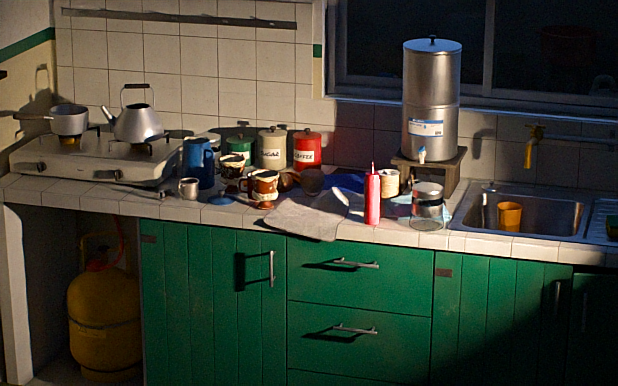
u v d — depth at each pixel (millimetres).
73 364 5241
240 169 4645
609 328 4183
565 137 4672
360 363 4538
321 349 4565
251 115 5021
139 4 5013
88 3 5074
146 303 4712
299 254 4477
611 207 4557
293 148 4897
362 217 4453
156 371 4789
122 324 4989
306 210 4511
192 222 4547
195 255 4594
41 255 5112
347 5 4913
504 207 4661
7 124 4918
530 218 4665
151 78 5094
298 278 4506
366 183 4345
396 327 4456
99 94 5180
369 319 4476
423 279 4374
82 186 4752
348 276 4449
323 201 4517
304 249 4466
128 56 5093
